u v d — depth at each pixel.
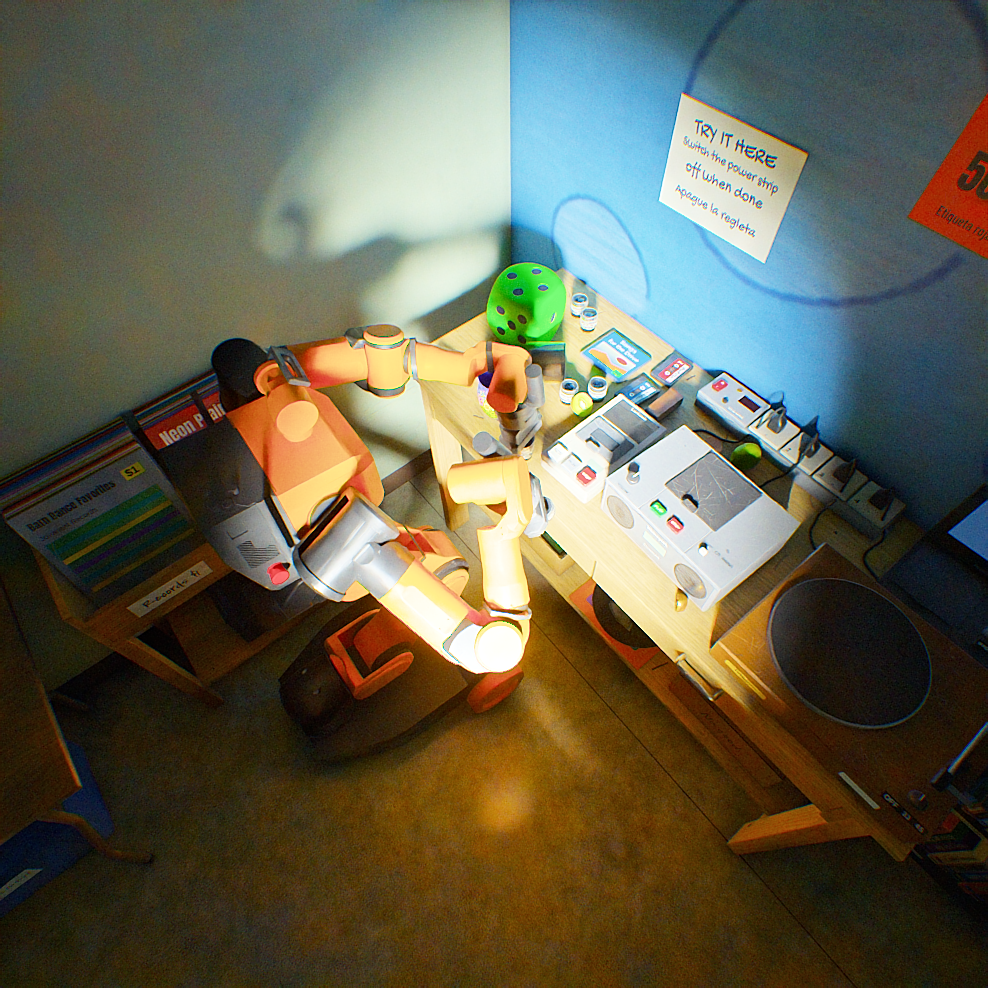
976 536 1.189
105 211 1.183
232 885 1.760
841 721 1.030
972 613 1.183
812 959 1.632
